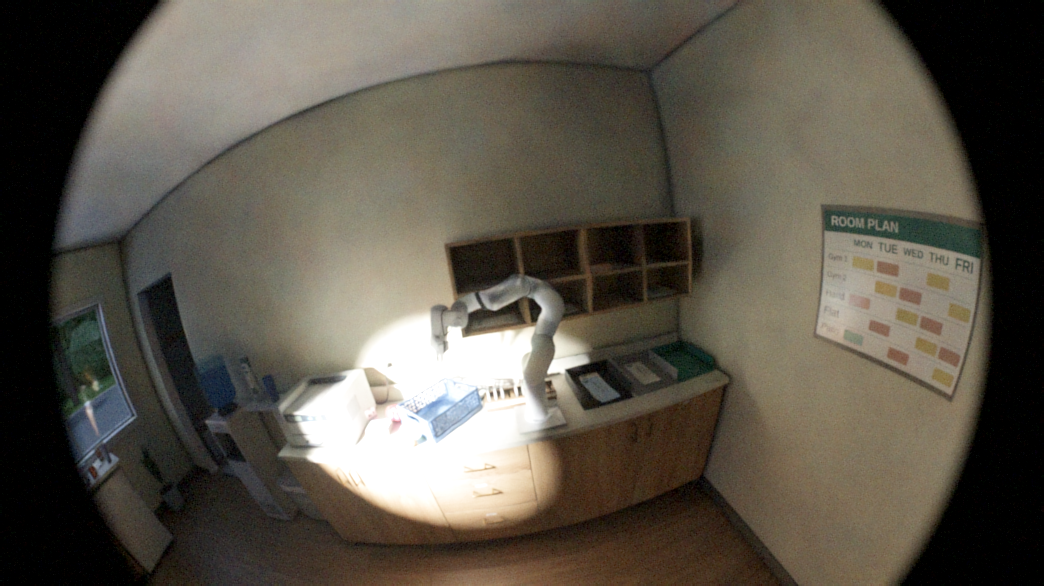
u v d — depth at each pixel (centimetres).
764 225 90.3
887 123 21.5
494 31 90.6
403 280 142.5
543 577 110.5
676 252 141.3
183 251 109.6
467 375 155.2
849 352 54.8
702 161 117.6
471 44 98.5
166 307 155.7
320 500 111.8
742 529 99.5
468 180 135.3
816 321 70.1
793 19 32.6
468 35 90.9
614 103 133.6
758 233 94.8
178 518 79.7
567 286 154.5
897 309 34.1
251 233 120.7
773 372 94.4
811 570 43.3
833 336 62.1
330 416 106.1
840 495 46.3
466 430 122.3
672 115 127.0
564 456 120.7
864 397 46.3
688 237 128.7
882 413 37.1
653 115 137.6
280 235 125.1
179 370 164.8
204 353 129.1
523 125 131.7
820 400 67.2
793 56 43.4
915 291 26.5
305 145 115.5
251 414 135.8
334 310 140.3
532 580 109.3
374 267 138.6
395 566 116.6
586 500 131.8
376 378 152.8
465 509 122.3
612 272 127.7
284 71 70.1
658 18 76.3
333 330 142.7
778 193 78.4
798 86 48.9
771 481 87.8
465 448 110.1
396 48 88.0
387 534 122.7
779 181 76.0
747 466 106.8
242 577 68.8
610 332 165.5
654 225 153.0
